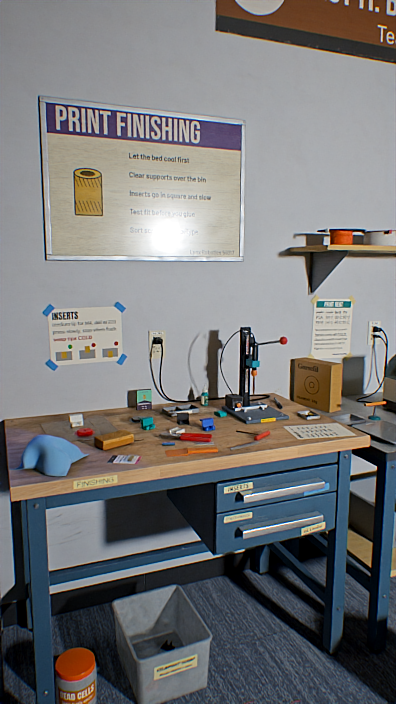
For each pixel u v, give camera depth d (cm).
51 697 148.9
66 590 210.3
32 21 175.9
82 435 172.4
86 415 196.3
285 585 230.3
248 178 213.6
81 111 185.2
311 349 237.3
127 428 180.5
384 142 235.7
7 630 201.4
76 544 209.2
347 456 175.7
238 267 217.8
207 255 211.2
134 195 196.6
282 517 170.3
